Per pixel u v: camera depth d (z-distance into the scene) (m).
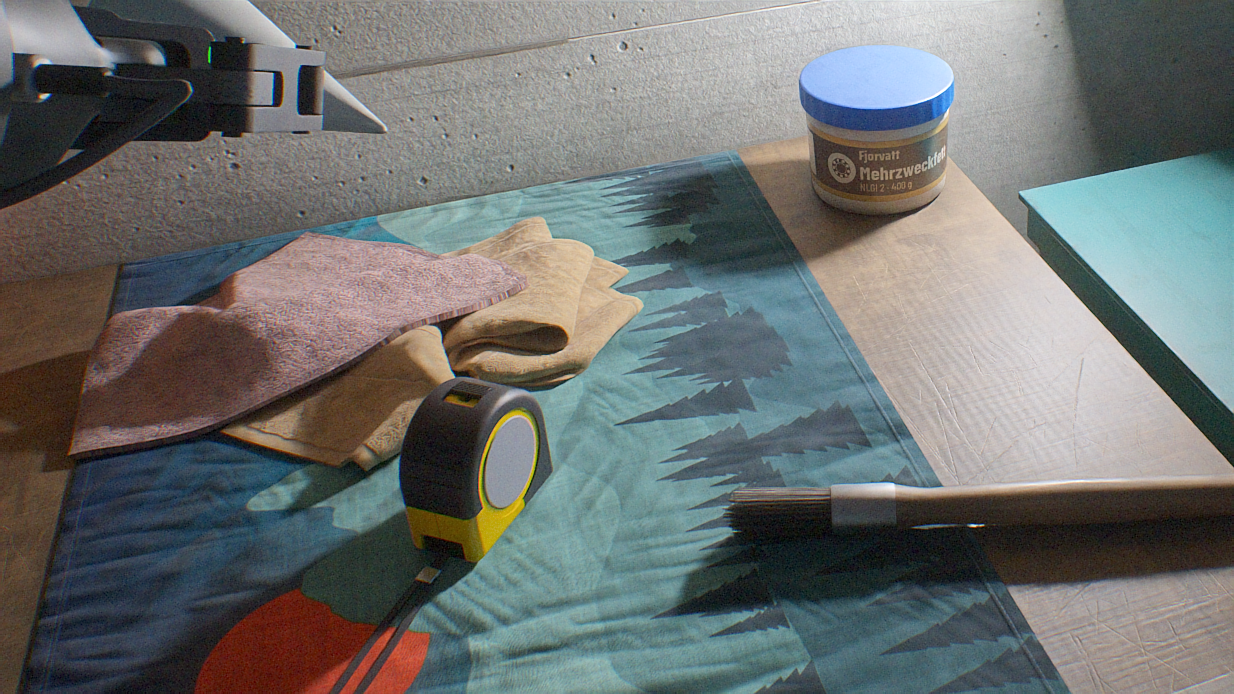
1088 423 0.680
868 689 0.536
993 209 0.872
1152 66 1.059
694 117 0.938
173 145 0.821
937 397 0.701
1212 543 0.604
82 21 0.366
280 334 0.709
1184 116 1.093
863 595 0.580
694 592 0.584
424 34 0.846
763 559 0.600
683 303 0.783
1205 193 0.929
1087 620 0.566
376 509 0.635
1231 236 0.878
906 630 0.562
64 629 0.574
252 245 0.852
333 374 0.714
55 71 0.301
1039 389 0.705
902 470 0.650
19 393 0.723
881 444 0.668
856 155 0.845
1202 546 0.602
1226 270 0.843
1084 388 0.705
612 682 0.542
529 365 0.713
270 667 0.553
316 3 0.815
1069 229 0.891
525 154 0.905
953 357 0.732
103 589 0.593
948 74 0.865
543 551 0.608
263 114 0.370
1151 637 0.557
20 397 0.719
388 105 0.857
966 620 0.566
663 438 0.676
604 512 0.629
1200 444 0.664
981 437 0.672
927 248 0.832
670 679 0.543
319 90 0.410
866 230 0.853
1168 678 0.539
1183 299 0.815
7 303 0.801
